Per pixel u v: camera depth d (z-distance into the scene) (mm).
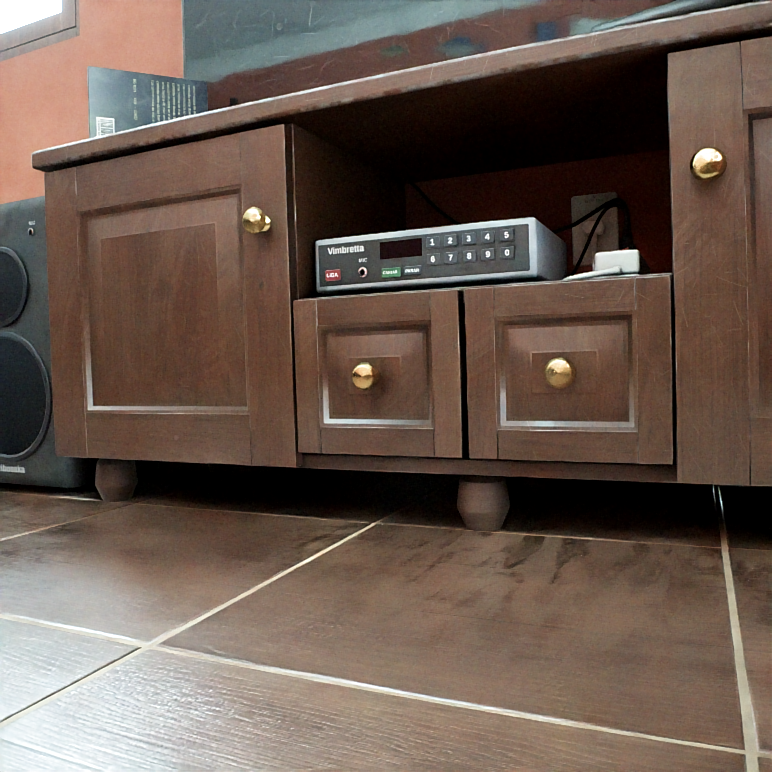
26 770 371
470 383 810
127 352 1022
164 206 991
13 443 1213
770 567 678
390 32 1071
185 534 891
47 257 1080
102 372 1048
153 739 402
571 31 961
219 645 537
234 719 424
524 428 787
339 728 410
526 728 403
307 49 1132
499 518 859
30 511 1054
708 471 710
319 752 385
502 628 554
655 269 1120
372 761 375
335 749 388
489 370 800
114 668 499
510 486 1147
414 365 843
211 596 652
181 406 994
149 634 562
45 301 1169
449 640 535
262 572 723
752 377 691
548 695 442
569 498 1038
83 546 843
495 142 1026
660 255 1116
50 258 1078
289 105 878
